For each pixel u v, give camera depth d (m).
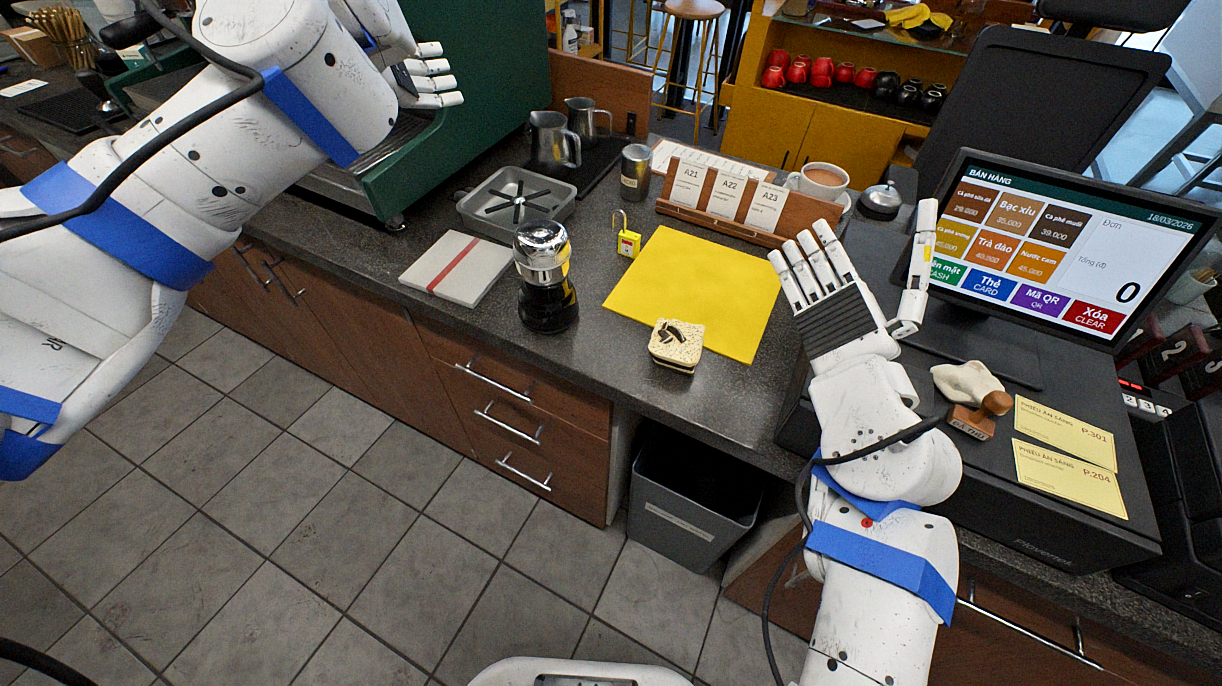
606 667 0.893
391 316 0.926
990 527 0.527
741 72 2.015
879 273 0.683
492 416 1.068
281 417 1.613
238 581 1.288
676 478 1.492
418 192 0.831
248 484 1.460
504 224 0.887
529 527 1.410
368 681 1.158
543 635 1.234
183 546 1.339
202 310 1.738
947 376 0.543
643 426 1.178
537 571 1.333
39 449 0.270
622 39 4.119
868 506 0.364
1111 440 0.516
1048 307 0.526
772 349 0.723
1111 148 3.152
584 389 0.764
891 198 0.932
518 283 0.794
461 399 1.085
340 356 1.306
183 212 0.292
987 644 0.741
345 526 1.391
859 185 2.119
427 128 0.815
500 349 0.747
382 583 1.298
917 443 0.338
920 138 1.899
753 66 1.977
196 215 0.301
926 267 0.419
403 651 1.200
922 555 0.329
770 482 1.130
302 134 0.316
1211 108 1.927
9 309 0.274
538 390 0.850
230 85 0.286
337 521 1.399
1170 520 0.491
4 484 1.430
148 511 1.396
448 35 0.762
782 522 0.848
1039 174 0.494
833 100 1.973
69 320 0.289
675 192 0.921
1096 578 0.526
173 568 1.301
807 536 0.386
